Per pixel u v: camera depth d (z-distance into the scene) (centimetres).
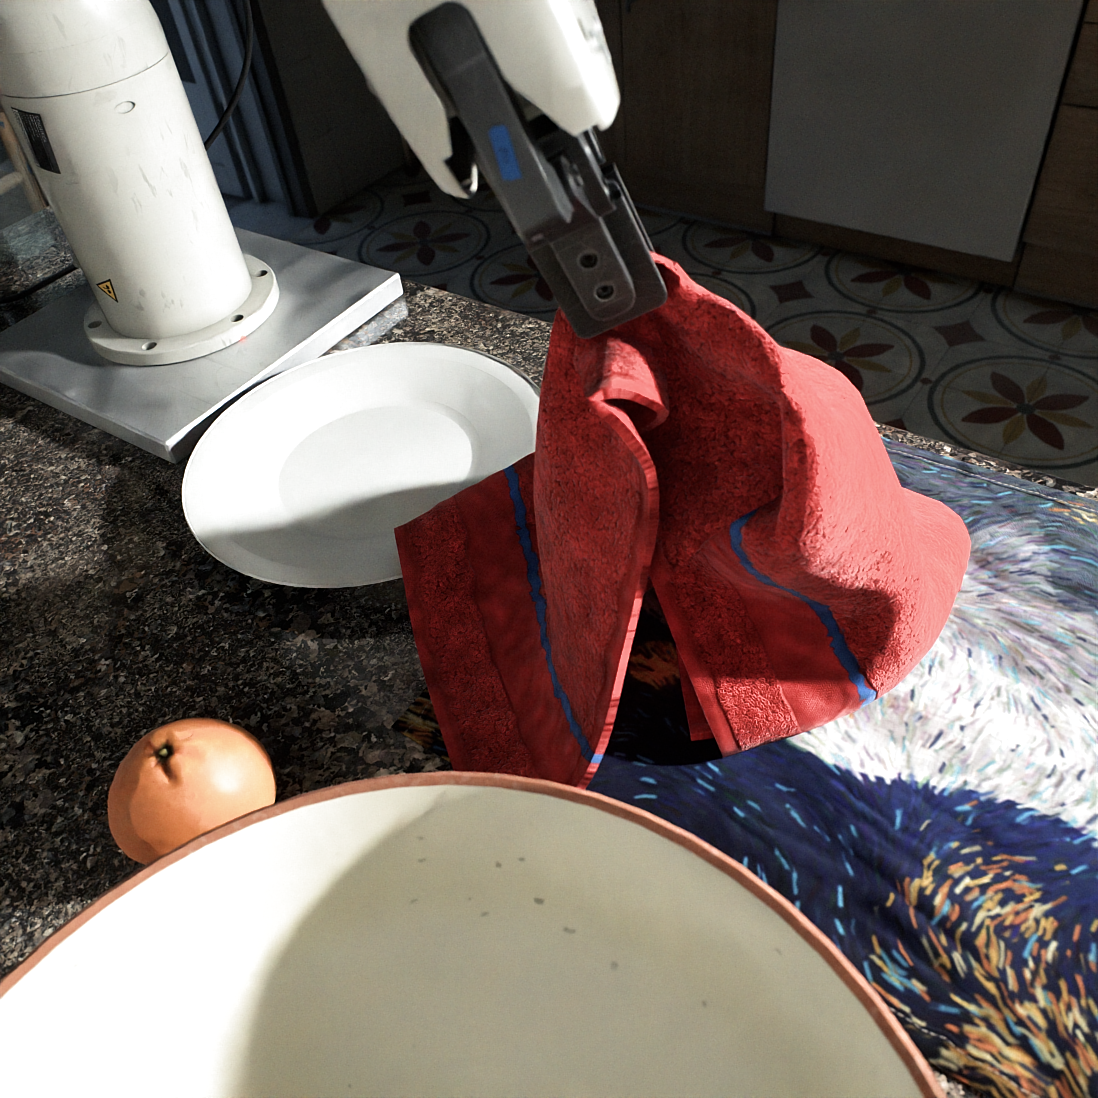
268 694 42.2
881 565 33.4
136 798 33.6
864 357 207.5
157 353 58.2
